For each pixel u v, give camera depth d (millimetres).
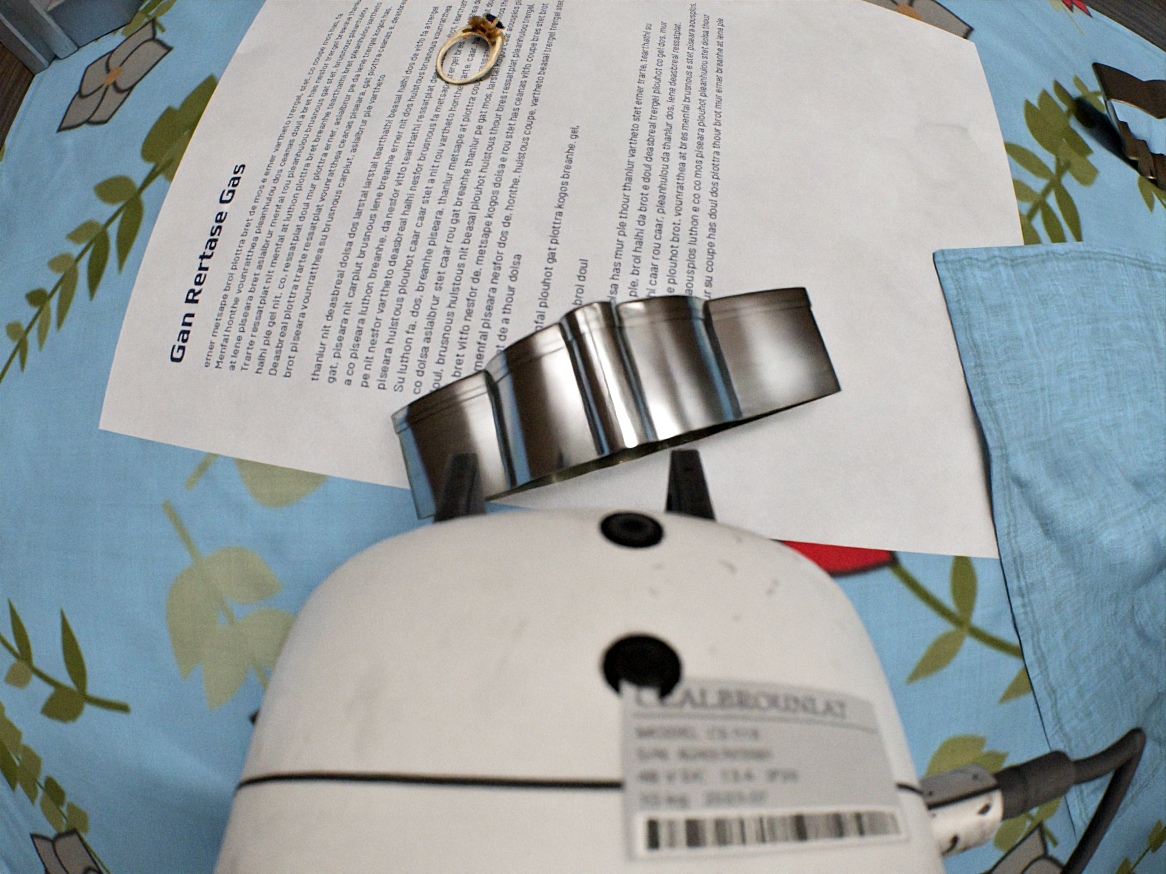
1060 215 163
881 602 142
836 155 162
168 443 146
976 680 138
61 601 138
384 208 157
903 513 145
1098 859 124
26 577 138
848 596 142
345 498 145
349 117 163
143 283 154
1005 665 139
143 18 177
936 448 148
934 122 166
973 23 178
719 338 116
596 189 159
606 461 144
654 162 160
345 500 145
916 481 147
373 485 146
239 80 167
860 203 160
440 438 123
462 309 153
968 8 180
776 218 158
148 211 159
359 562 60
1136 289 157
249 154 161
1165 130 177
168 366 150
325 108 164
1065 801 130
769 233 157
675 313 106
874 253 157
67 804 125
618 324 101
